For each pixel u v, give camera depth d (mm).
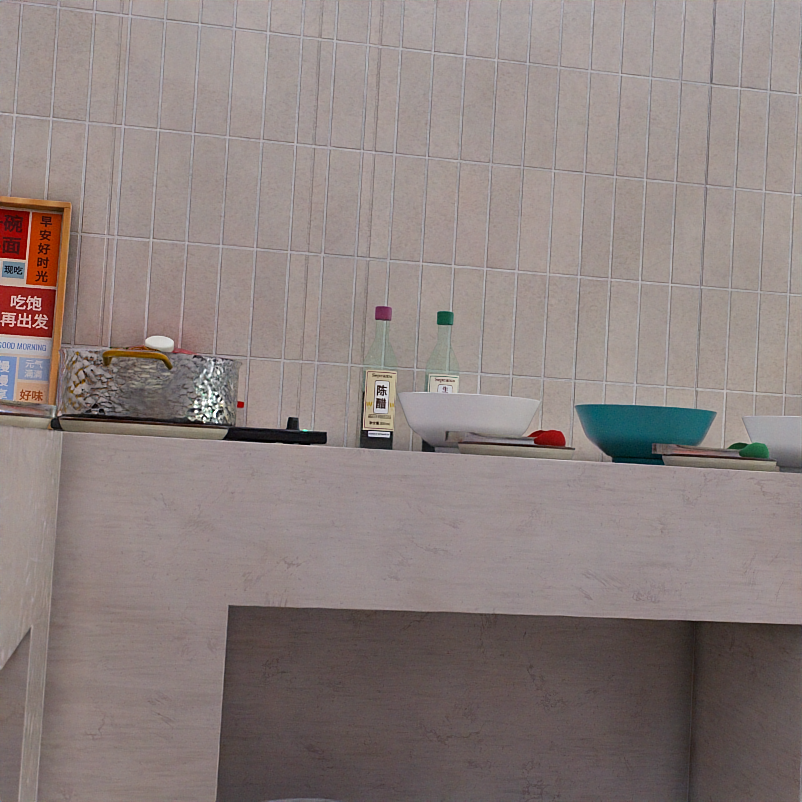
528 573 1675
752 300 2613
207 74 2414
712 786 2001
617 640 2073
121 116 2380
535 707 2042
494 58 2525
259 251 2422
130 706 1572
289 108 2442
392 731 1997
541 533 1680
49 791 1550
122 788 1567
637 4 2586
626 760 2069
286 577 1614
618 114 2572
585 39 2562
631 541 1704
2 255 2306
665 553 1713
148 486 1584
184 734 1583
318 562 1622
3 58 2343
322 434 1822
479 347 2499
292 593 1614
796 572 1748
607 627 2070
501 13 2530
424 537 1650
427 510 1652
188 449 1595
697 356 2586
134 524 1580
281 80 2441
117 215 2374
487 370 2501
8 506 1049
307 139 2447
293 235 2435
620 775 2066
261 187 2427
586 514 1693
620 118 2571
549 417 2522
